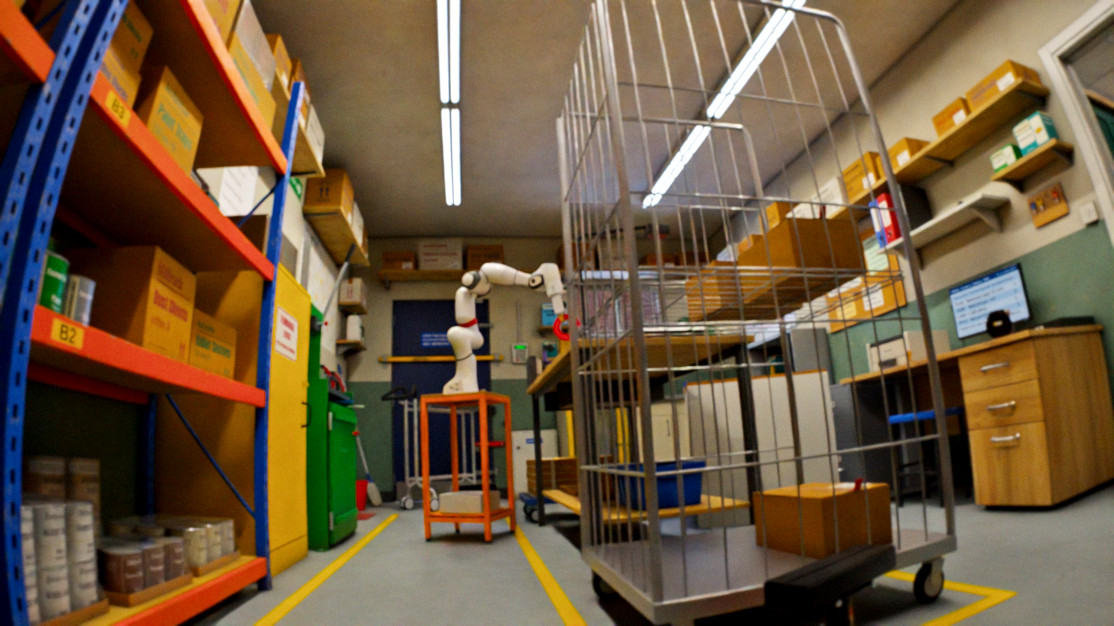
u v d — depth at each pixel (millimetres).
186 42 1258
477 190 4815
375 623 1325
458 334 3022
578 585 1730
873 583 794
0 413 567
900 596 1159
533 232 5841
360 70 3106
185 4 1082
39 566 666
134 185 1171
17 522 555
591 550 1538
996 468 1856
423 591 1692
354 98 3371
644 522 3094
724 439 2777
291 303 2251
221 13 1339
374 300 5499
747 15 2806
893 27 2805
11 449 578
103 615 797
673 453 5005
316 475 2489
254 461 1688
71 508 795
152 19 1142
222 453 1770
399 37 2866
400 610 1460
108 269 1123
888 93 3252
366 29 2768
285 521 1999
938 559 1079
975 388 2007
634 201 5215
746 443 1979
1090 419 1697
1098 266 1857
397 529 3178
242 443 1794
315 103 3367
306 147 2944
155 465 1708
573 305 1797
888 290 3378
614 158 4397
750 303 1534
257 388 1755
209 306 1900
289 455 2132
